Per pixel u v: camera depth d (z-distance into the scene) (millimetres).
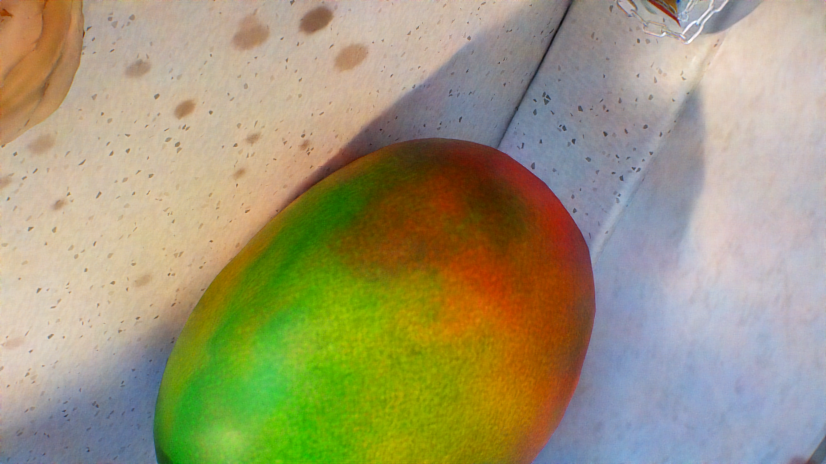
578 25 452
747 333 442
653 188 452
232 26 342
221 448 351
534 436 384
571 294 379
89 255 355
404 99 417
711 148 439
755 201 434
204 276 398
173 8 323
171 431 357
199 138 359
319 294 354
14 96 245
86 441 405
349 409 351
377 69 398
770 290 435
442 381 356
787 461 440
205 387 351
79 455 407
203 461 354
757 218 434
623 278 463
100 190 343
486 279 361
